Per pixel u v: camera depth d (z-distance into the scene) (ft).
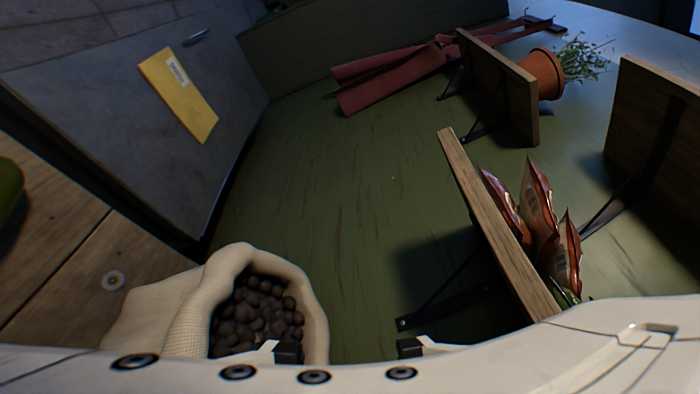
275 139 2.497
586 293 0.968
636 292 0.906
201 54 1.425
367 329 0.897
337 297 1.034
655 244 1.076
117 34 0.880
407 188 1.686
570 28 3.864
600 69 2.651
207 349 0.224
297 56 3.426
